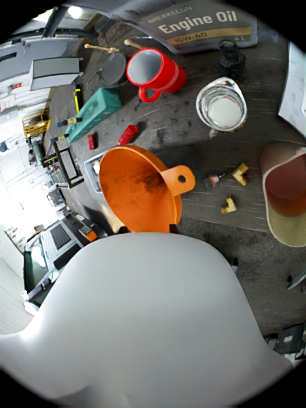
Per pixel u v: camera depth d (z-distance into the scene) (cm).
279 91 6.1
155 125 27.1
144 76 16.6
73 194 439.1
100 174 18.6
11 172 372.6
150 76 17.5
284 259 77.3
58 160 83.1
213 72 12.0
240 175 19.9
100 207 311.1
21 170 419.0
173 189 11.3
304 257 54.2
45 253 215.9
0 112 92.2
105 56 18.6
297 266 62.9
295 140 9.1
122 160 17.7
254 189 20.2
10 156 346.7
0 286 190.8
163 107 23.1
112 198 22.2
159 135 28.2
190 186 10.0
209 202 29.6
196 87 16.2
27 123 242.6
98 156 43.6
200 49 8.6
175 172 10.2
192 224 150.1
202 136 22.2
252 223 23.7
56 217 622.4
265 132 13.1
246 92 11.0
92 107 27.4
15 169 388.9
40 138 380.2
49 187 527.5
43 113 253.9
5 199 364.0
